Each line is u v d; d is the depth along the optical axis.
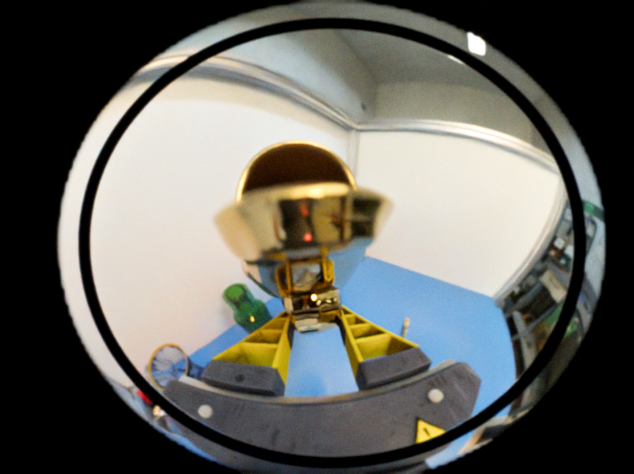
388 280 0.577
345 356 0.286
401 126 0.355
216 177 0.197
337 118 0.362
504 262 0.351
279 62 0.425
